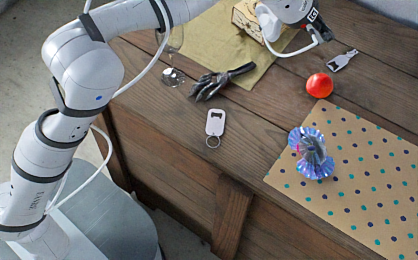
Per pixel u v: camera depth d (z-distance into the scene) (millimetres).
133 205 1176
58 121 624
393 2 1110
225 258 1276
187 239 1427
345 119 909
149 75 969
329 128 896
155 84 955
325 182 827
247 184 835
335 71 980
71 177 1220
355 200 808
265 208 865
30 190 736
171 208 1309
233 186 846
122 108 944
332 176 835
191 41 1027
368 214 794
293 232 867
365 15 1086
